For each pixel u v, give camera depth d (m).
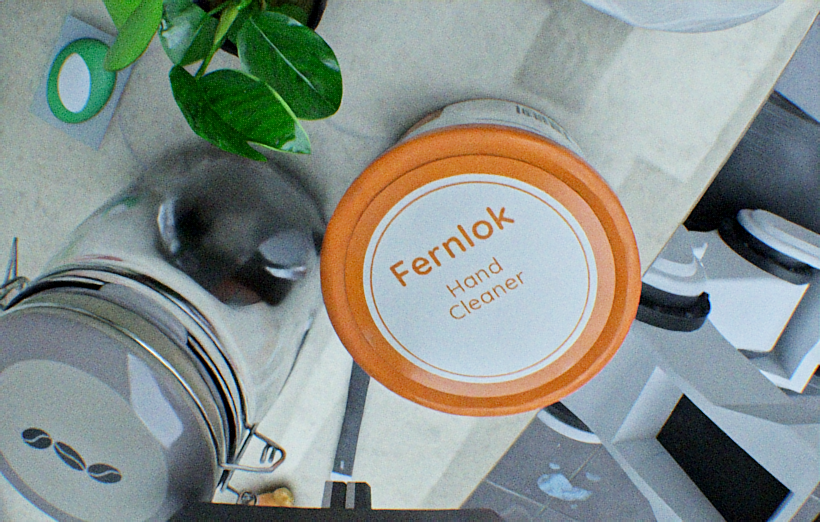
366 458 0.436
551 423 0.707
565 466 1.457
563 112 0.340
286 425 0.433
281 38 0.267
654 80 0.328
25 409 0.223
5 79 0.364
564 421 0.704
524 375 0.294
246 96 0.243
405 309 0.288
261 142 0.244
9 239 0.405
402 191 0.269
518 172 0.261
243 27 0.260
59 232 0.399
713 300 0.801
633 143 0.342
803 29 0.307
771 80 0.320
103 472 0.229
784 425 0.495
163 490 0.229
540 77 0.335
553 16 0.323
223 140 0.228
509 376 0.295
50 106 0.348
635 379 0.610
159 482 0.228
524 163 0.259
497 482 1.492
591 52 0.327
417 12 0.329
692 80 0.326
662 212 0.354
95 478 0.231
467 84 0.340
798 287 0.881
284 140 0.243
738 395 0.568
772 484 0.539
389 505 0.449
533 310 0.282
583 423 0.676
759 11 0.219
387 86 0.345
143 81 0.357
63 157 0.379
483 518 0.218
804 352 0.930
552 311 0.281
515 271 0.276
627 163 0.346
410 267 0.280
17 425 0.227
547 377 0.293
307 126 0.358
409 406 0.416
